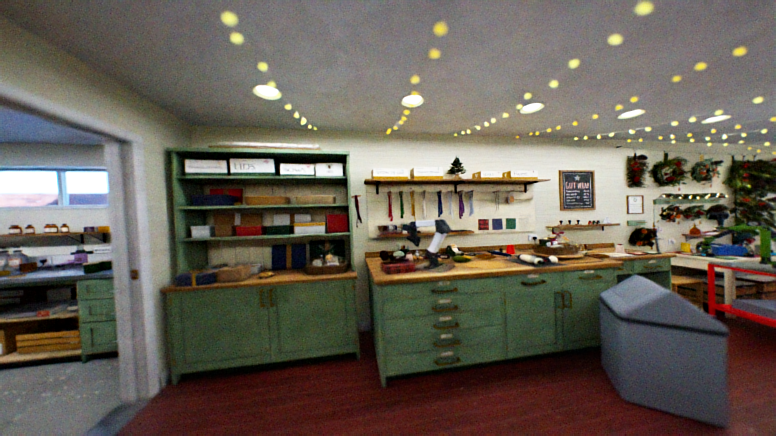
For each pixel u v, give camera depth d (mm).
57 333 1721
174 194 1540
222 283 1509
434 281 1426
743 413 1147
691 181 2701
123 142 1296
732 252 2300
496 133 2202
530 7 856
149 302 1359
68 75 1025
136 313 1315
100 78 1161
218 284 1488
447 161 2190
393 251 2090
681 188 2677
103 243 2236
